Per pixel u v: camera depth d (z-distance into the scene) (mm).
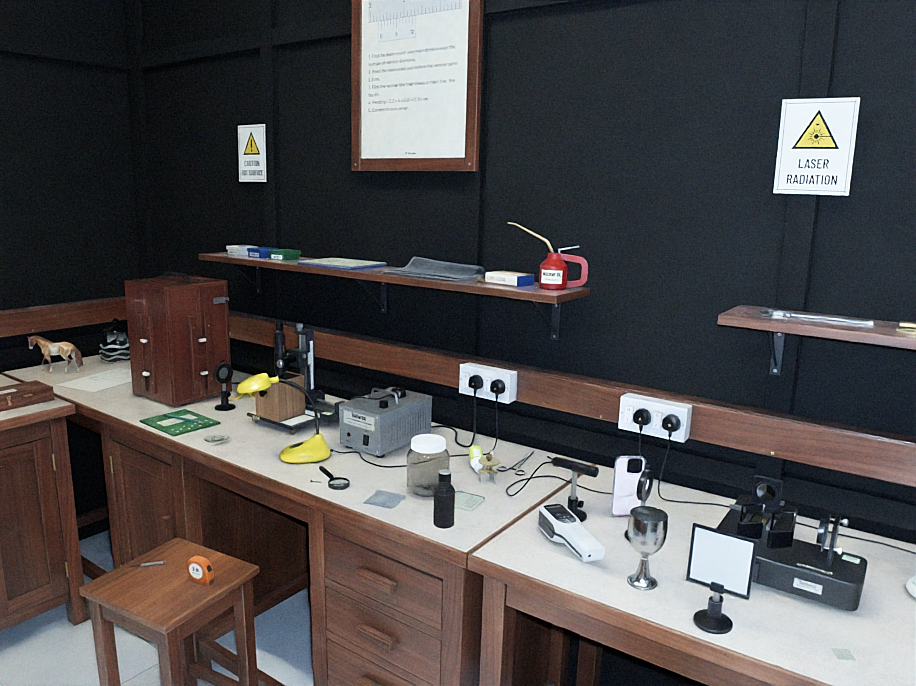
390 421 1979
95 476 3173
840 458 1554
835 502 1630
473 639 1595
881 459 1505
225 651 2191
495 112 2024
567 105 1892
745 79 1622
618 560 1454
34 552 2359
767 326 1471
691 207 1744
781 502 1569
